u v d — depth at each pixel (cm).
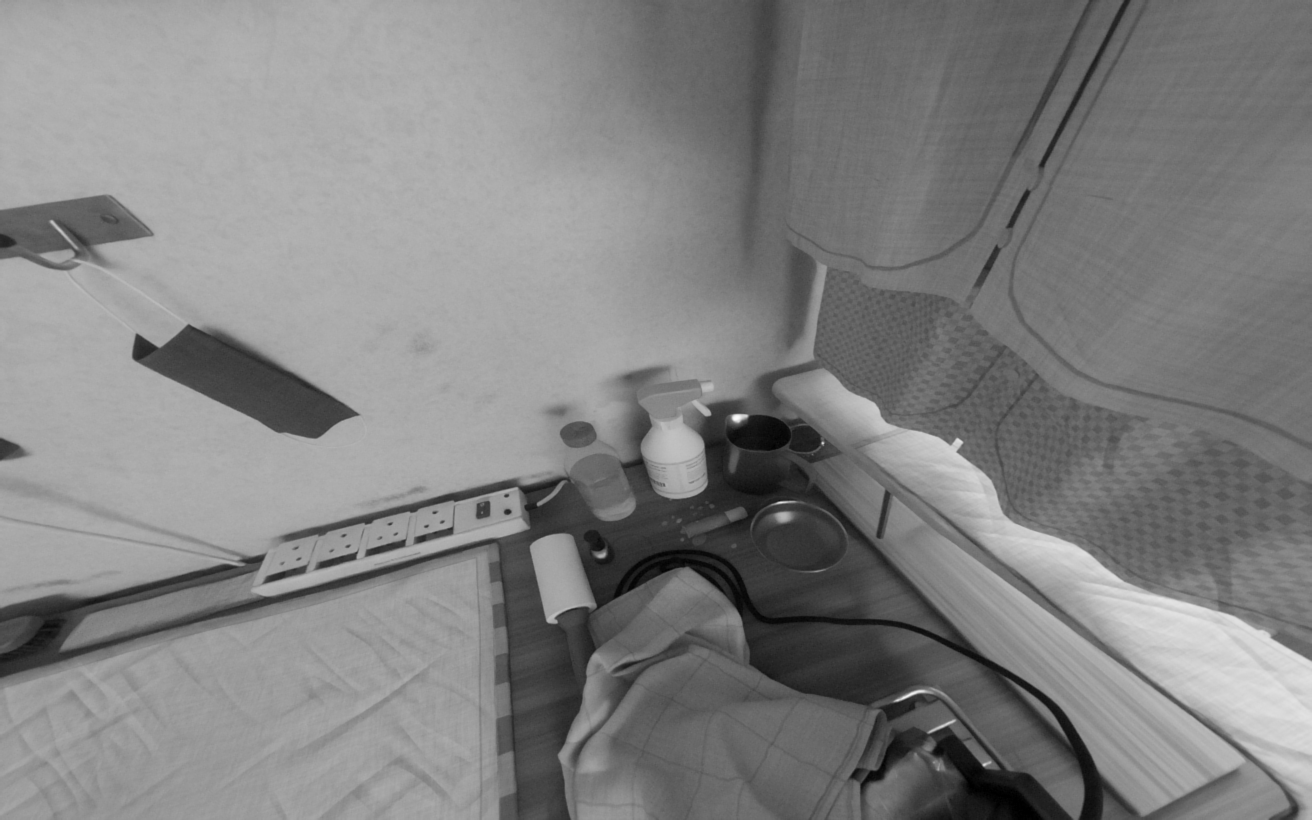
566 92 29.3
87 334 32.5
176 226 29.1
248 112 25.9
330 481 51.2
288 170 28.5
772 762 31.3
